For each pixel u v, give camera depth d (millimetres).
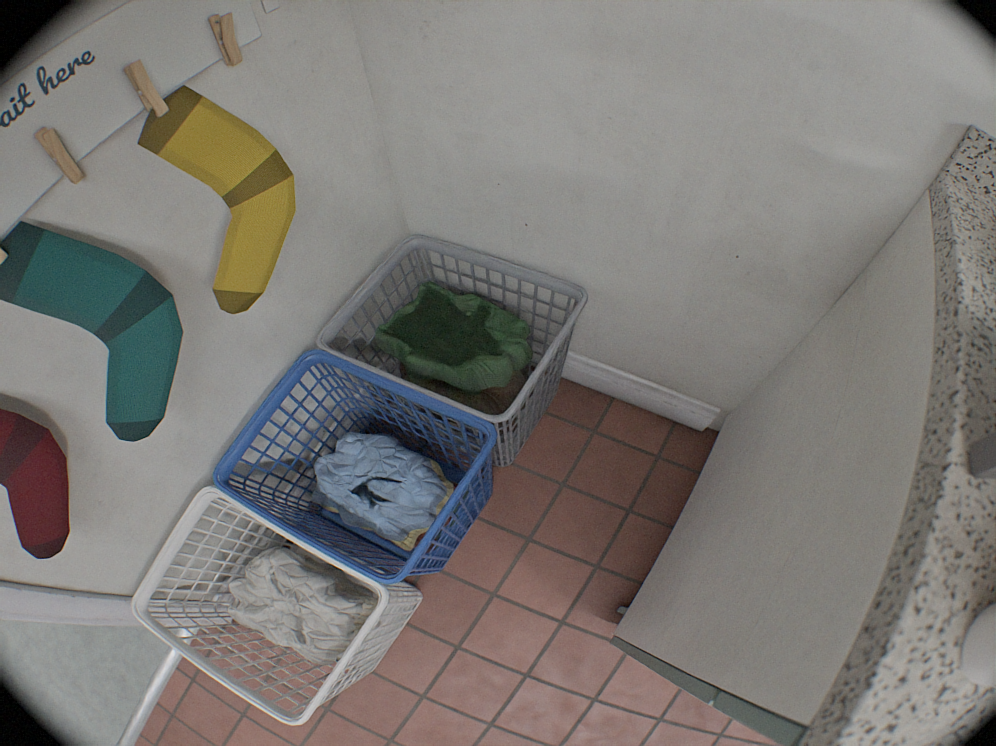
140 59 319
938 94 313
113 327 427
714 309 804
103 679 875
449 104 636
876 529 287
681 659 483
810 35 337
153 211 464
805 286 656
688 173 584
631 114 537
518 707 907
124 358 452
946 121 333
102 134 339
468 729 882
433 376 904
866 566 272
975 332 283
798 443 550
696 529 804
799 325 734
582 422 1210
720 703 332
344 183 742
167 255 516
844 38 320
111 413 465
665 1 375
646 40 431
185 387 645
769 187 541
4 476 359
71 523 509
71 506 504
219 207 551
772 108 441
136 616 619
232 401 756
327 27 508
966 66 266
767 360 855
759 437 738
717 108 475
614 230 746
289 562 828
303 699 906
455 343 892
